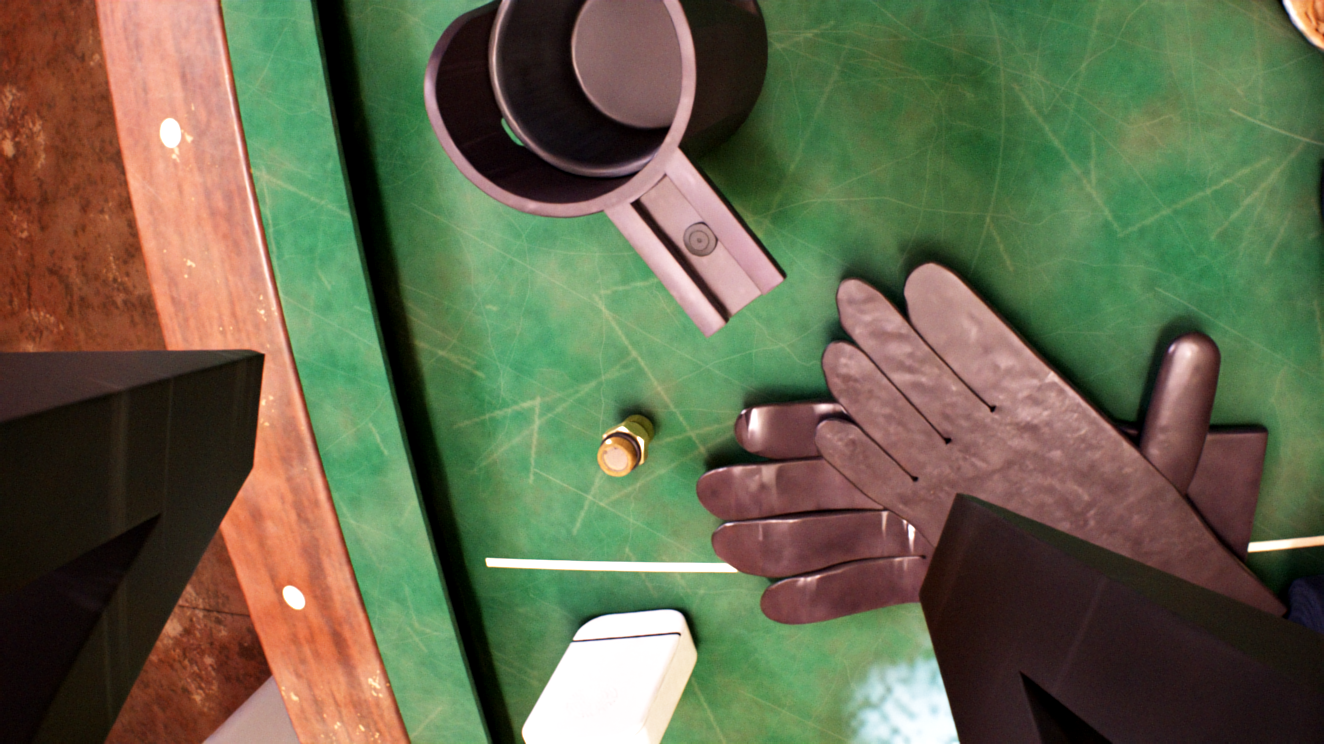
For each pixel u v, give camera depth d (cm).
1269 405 38.5
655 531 49.8
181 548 7.0
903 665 48.0
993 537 7.9
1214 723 5.0
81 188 155.2
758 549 45.5
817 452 44.4
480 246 47.8
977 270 41.1
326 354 47.7
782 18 40.3
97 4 45.9
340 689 55.0
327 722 56.5
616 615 51.7
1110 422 38.8
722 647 50.8
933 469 41.8
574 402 48.9
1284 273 36.7
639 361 47.2
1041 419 39.7
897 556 45.1
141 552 6.3
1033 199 39.4
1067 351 40.9
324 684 55.4
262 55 43.8
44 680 5.2
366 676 53.9
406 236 48.9
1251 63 34.6
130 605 6.2
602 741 42.4
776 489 44.8
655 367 47.0
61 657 5.4
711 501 45.5
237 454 7.8
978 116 39.1
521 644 54.8
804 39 40.3
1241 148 35.8
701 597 50.2
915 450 41.8
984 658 7.6
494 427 50.8
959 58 38.6
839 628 48.4
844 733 50.3
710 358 46.0
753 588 49.1
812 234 42.8
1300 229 35.9
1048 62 37.5
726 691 51.6
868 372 41.4
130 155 47.9
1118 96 37.0
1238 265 37.3
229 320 48.9
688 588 50.3
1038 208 39.5
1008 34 37.7
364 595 52.0
